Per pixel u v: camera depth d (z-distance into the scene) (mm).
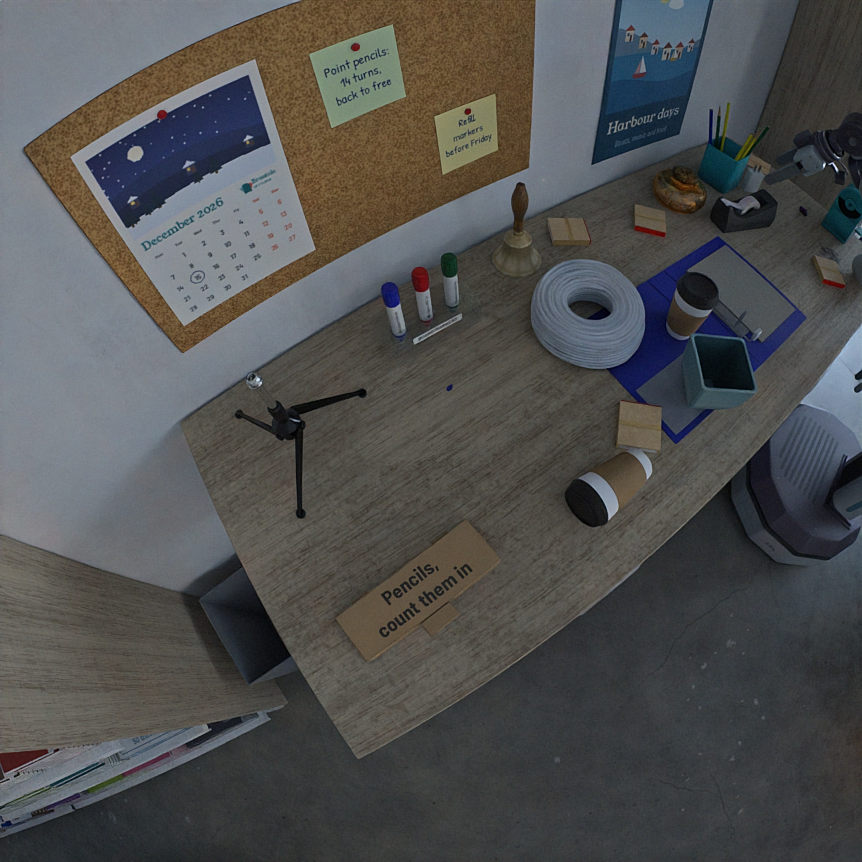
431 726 1253
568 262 685
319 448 659
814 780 977
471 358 697
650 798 1074
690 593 1335
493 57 491
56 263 393
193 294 541
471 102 539
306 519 618
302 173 501
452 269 622
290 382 709
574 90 611
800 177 958
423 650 537
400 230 679
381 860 1067
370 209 605
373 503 620
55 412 528
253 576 591
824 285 711
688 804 1043
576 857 1019
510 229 804
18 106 249
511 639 534
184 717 787
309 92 419
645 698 1218
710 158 787
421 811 1137
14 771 478
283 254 581
